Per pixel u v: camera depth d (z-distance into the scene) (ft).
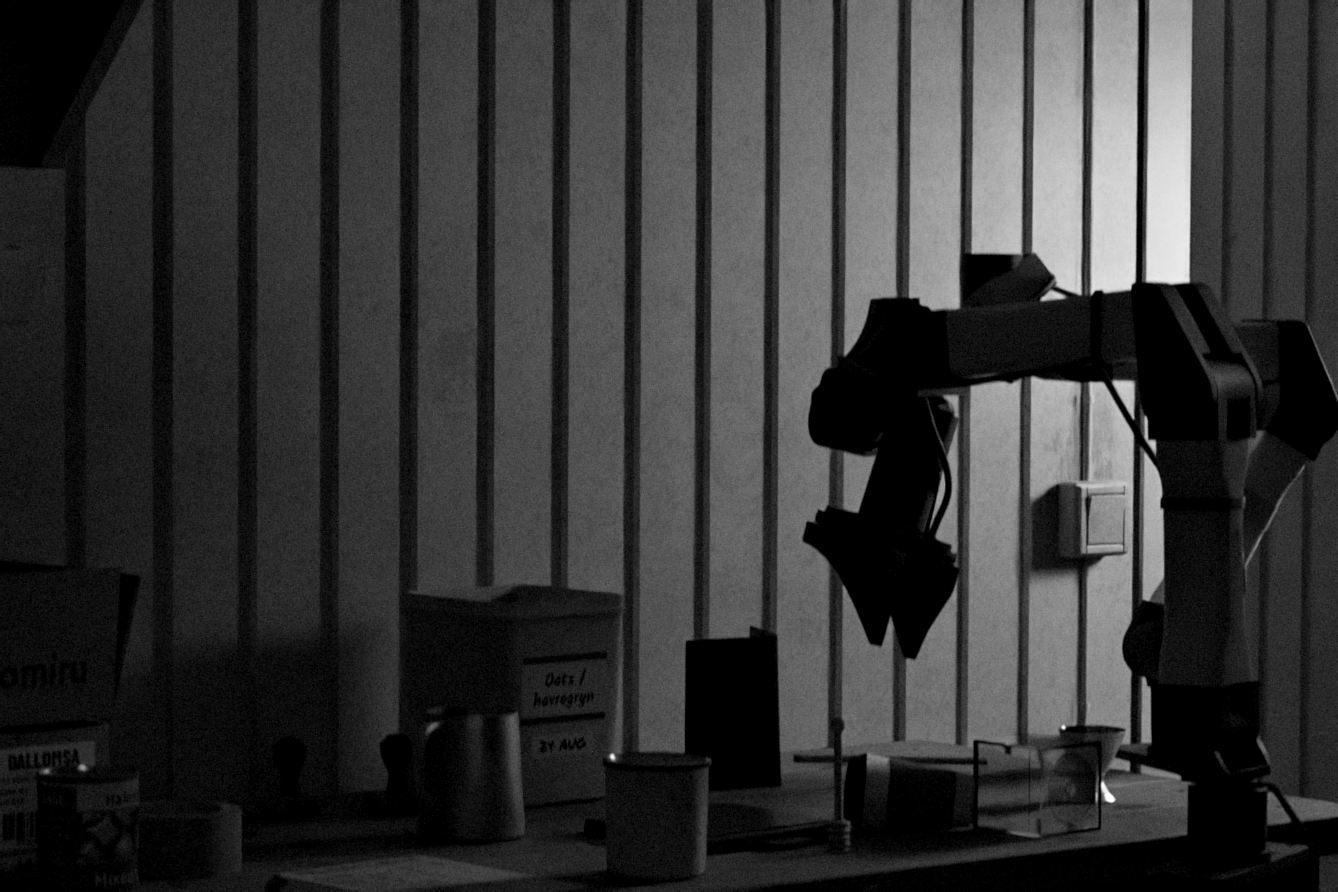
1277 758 17.516
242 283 10.457
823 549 9.715
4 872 8.876
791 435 11.700
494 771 9.717
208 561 10.394
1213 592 9.205
